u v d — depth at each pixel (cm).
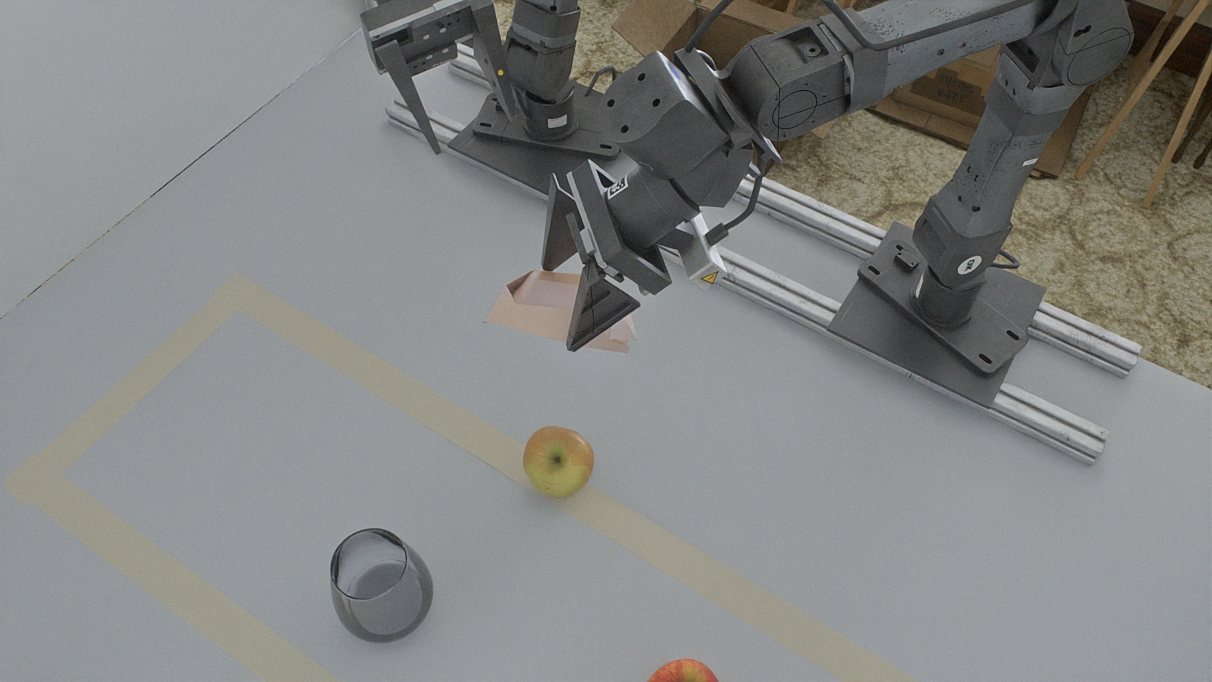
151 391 104.9
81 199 112.7
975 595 92.7
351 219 119.6
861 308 108.0
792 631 90.5
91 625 89.9
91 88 107.3
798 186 249.9
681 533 96.1
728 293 113.6
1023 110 81.3
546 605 91.7
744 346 109.3
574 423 103.2
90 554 93.9
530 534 95.8
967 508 98.0
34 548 94.2
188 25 114.8
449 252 116.7
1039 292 109.6
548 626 90.5
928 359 104.1
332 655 88.6
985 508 98.0
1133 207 247.3
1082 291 231.1
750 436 102.6
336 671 87.8
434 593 92.2
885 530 96.5
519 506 97.6
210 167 124.6
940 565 94.4
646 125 66.7
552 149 121.6
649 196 74.4
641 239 76.2
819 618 91.2
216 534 95.4
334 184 123.1
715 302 112.8
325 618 90.6
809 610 91.7
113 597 91.5
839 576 93.7
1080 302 229.1
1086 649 89.7
